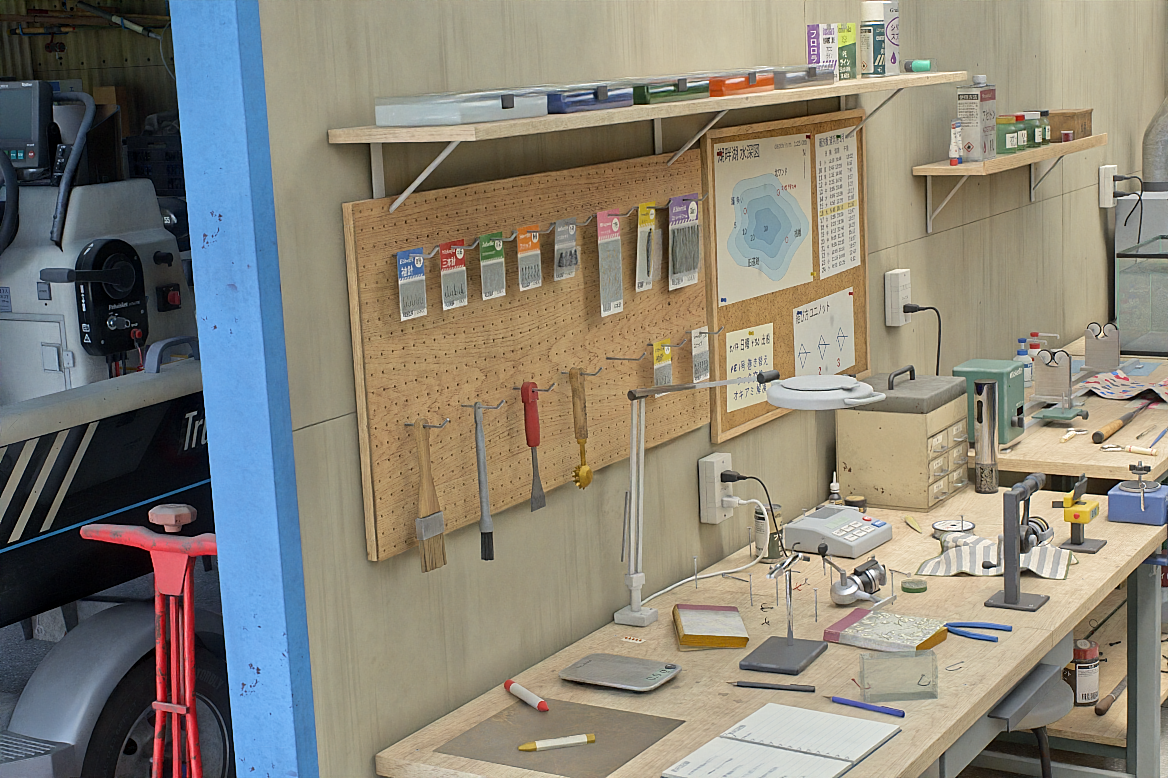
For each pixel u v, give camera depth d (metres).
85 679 3.682
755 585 3.387
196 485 4.024
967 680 2.843
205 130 2.399
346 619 2.601
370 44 2.580
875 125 4.108
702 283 3.401
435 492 2.664
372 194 2.601
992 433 3.934
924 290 4.411
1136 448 3.995
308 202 2.485
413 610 2.734
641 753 2.617
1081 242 5.461
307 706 2.528
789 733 2.644
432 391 2.705
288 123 2.442
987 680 2.839
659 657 3.019
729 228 3.502
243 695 2.545
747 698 2.813
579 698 2.849
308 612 2.529
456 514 2.773
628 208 3.159
